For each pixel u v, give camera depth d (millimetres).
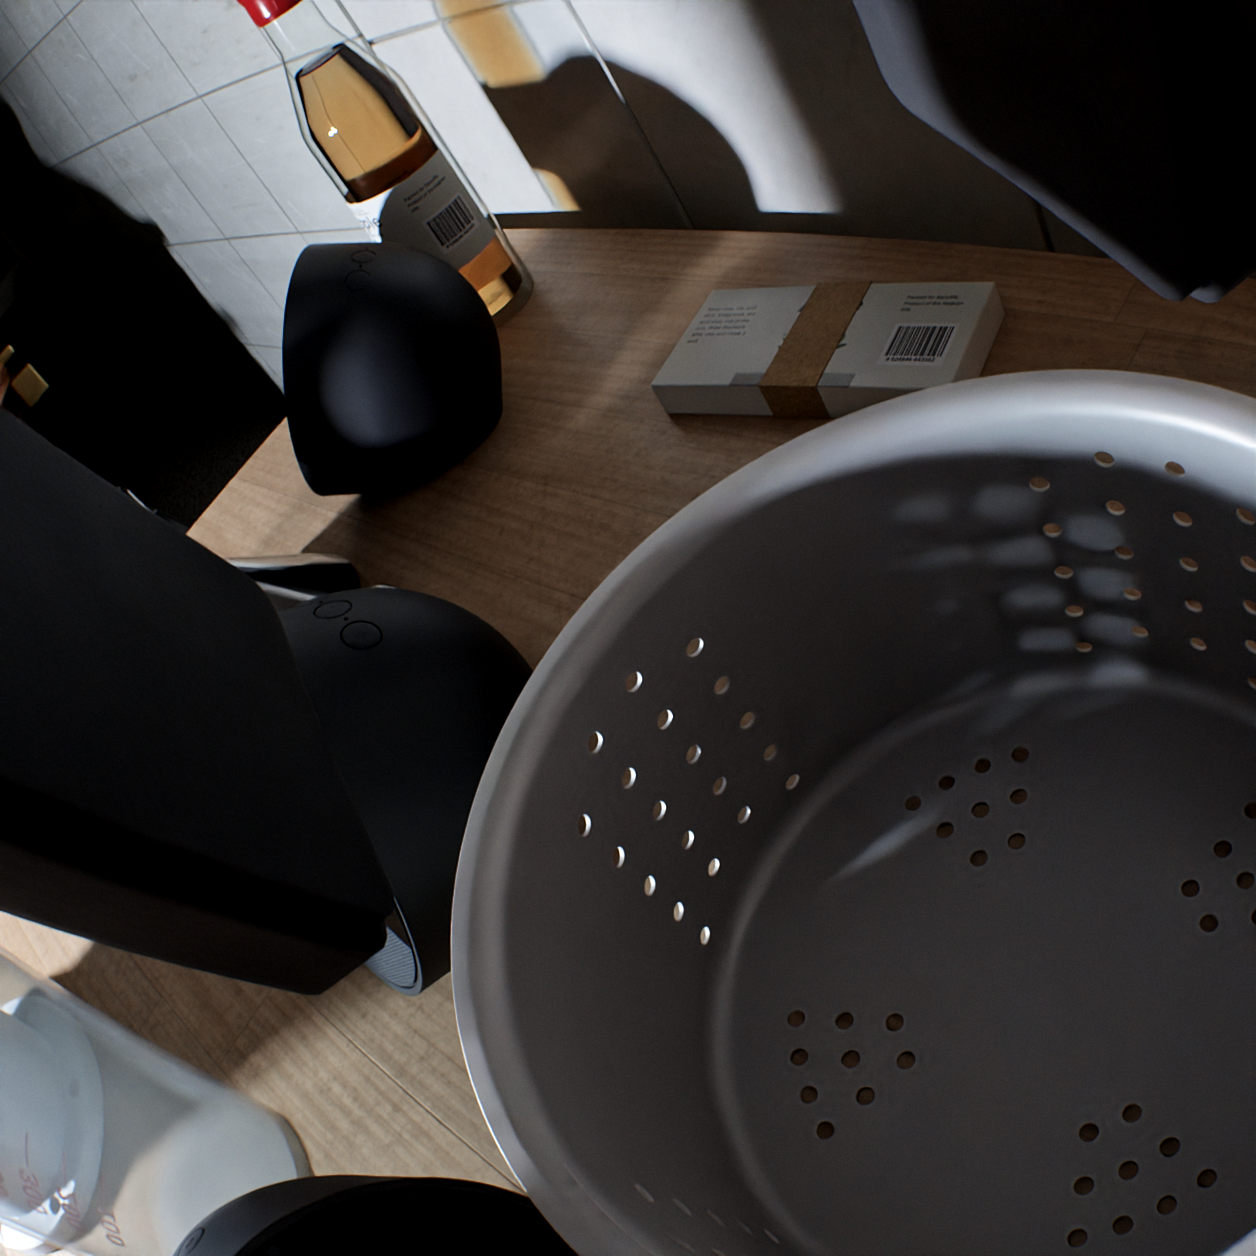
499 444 486
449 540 459
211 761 57
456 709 280
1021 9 51
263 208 830
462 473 485
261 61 641
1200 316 360
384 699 270
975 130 68
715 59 456
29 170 1094
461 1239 199
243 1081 331
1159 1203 207
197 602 67
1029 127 61
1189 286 58
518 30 504
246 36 622
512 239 614
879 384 381
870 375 386
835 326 410
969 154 423
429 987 326
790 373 404
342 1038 327
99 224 1101
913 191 459
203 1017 356
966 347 375
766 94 458
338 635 278
